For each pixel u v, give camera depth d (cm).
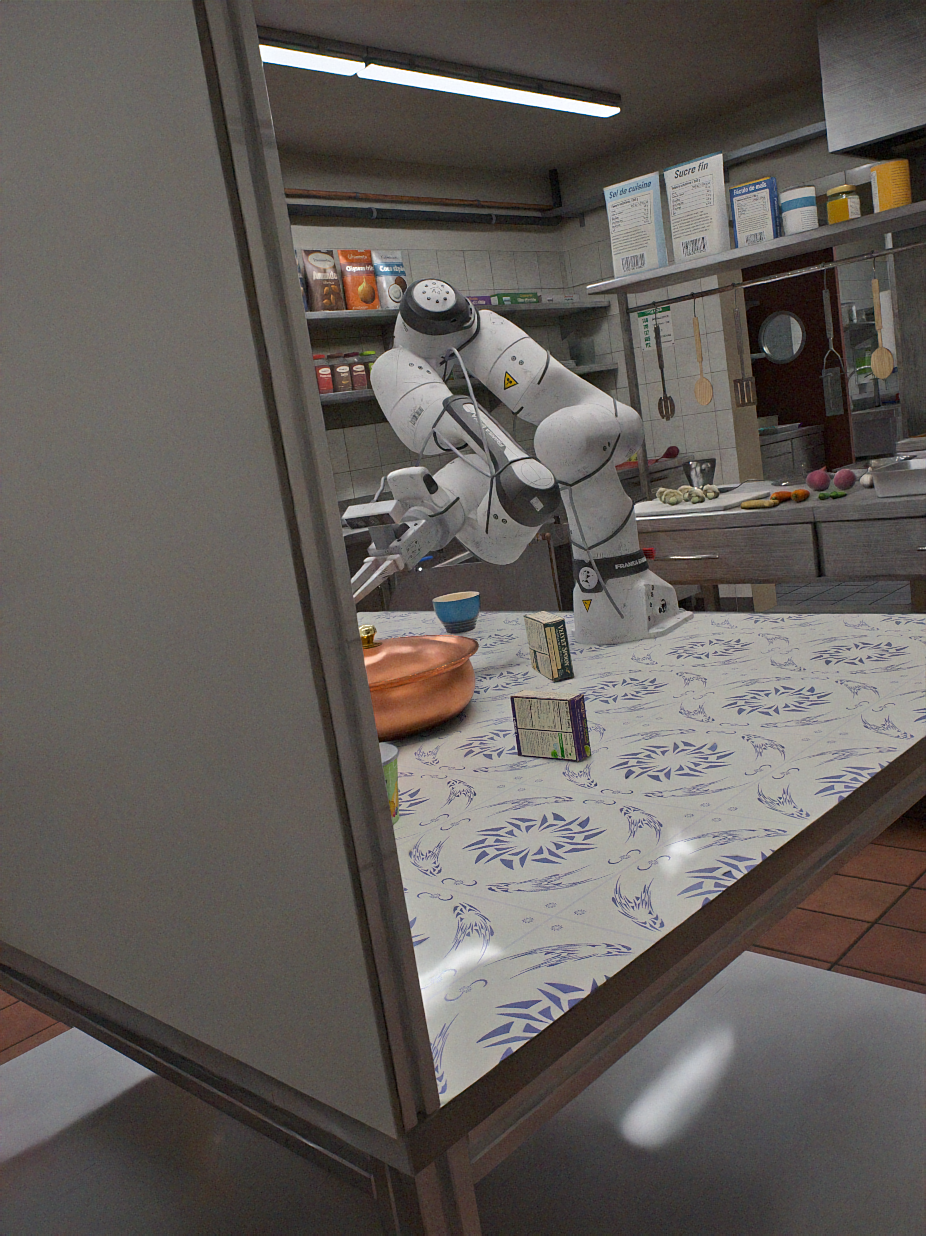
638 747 123.2
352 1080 62.2
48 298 66.0
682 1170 142.8
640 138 566.1
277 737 59.7
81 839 80.3
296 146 482.4
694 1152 145.8
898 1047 161.3
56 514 71.6
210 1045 73.4
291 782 59.7
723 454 587.5
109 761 74.3
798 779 105.6
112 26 55.5
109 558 68.0
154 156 55.6
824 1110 150.1
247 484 56.4
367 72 379.7
